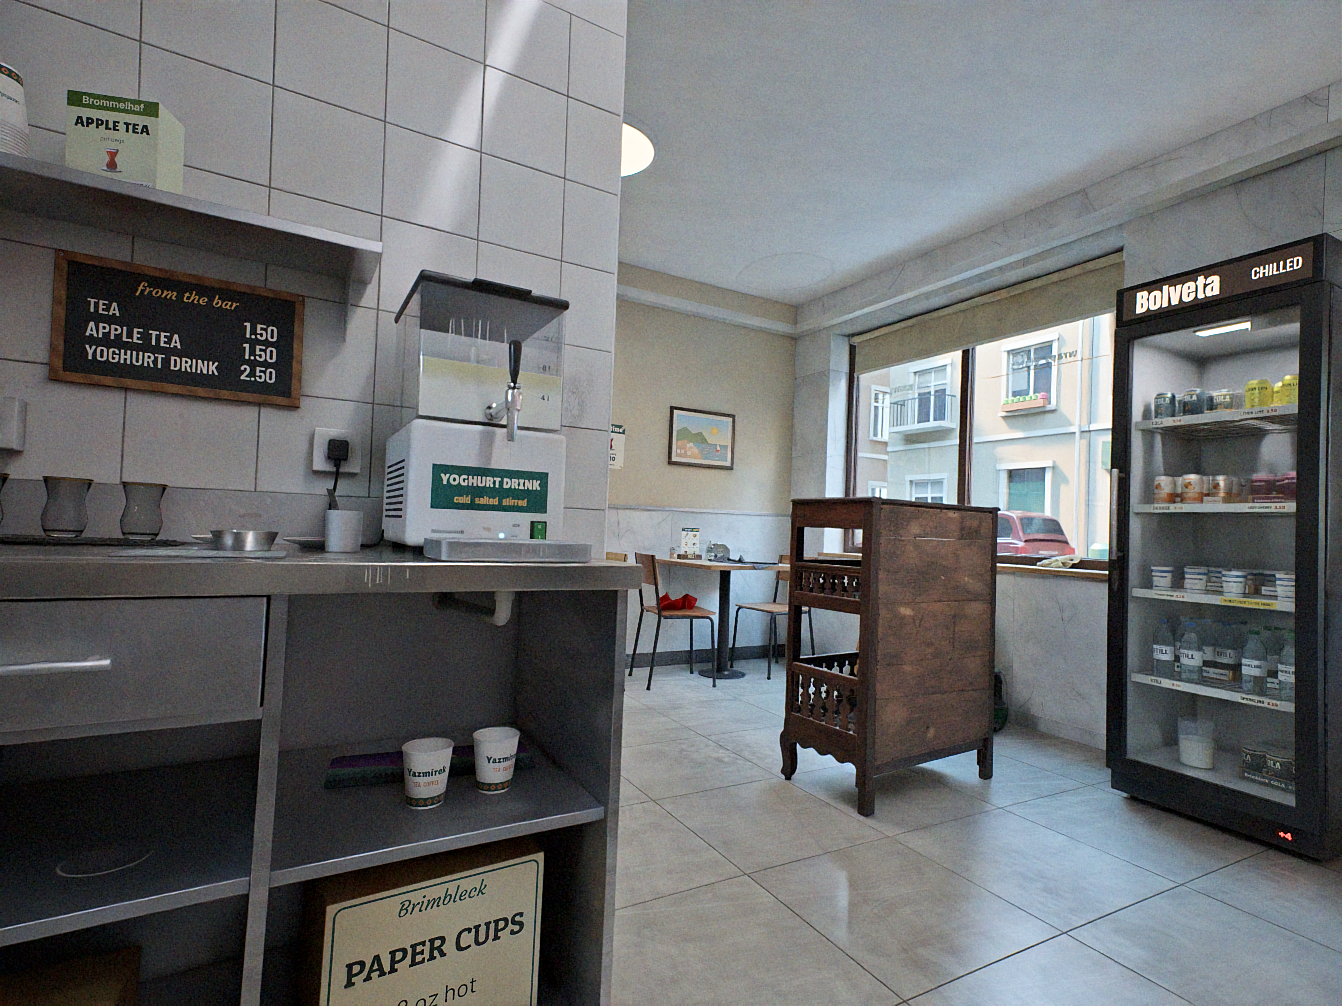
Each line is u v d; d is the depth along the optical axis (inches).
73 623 30.13
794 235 161.39
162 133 45.31
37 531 46.21
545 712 54.54
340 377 55.73
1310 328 86.10
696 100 112.69
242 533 40.70
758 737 125.40
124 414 49.06
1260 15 92.69
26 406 46.30
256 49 53.17
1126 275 128.62
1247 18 93.20
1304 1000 59.93
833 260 175.16
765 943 63.25
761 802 95.52
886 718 94.26
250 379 52.28
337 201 55.76
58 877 34.19
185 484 50.66
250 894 33.98
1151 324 101.31
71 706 30.11
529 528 47.68
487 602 60.27
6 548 36.36
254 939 34.07
